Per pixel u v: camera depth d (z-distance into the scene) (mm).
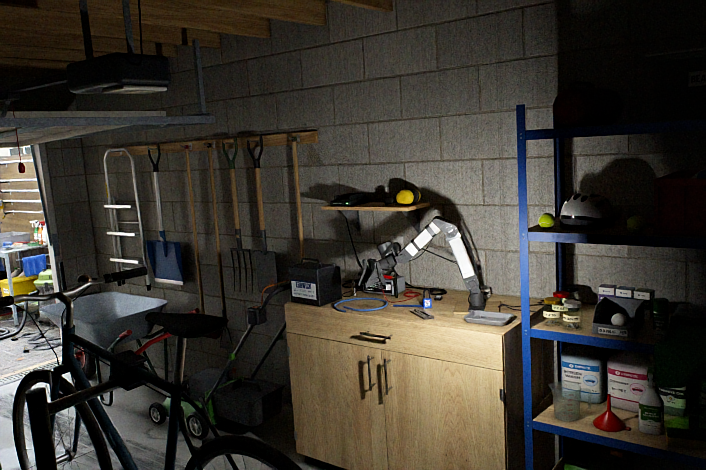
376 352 2882
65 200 5086
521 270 2526
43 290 6447
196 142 4269
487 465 2617
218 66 4048
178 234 4581
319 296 3085
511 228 3003
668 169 2551
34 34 3493
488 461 2611
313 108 3625
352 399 3018
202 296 4426
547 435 2951
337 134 3551
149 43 4084
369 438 2992
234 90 3994
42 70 4845
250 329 3358
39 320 6625
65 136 4552
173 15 3182
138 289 5009
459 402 2651
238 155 4068
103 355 1986
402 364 2802
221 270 4242
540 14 2761
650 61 2528
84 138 5137
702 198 2123
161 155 4555
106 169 4925
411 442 2841
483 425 2598
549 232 2434
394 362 2828
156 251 4692
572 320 2470
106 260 5230
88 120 3052
